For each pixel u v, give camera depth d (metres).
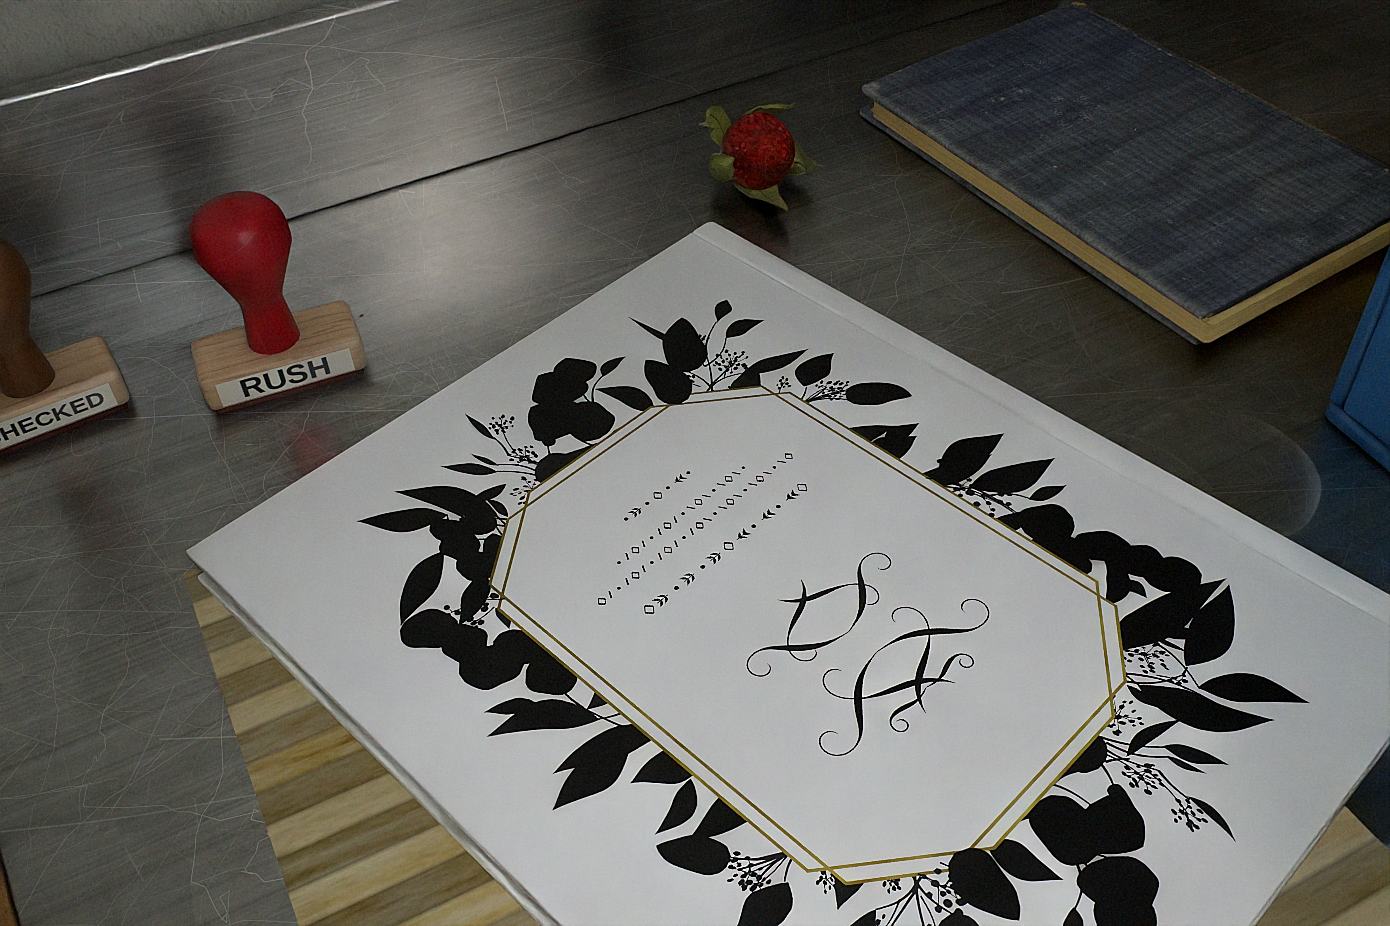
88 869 0.358
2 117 0.482
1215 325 0.478
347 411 0.478
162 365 0.499
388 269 0.535
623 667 0.376
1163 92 0.578
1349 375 0.441
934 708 0.363
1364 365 0.433
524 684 0.373
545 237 0.546
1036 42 0.611
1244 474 0.442
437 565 0.404
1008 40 0.613
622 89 0.595
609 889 0.330
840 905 0.325
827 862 0.333
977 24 0.653
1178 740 0.354
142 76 0.496
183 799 0.372
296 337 0.477
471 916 0.343
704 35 0.597
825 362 0.461
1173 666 0.370
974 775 0.349
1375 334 0.425
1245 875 0.327
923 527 0.408
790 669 0.374
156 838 0.364
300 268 0.537
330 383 0.489
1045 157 0.547
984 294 0.511
